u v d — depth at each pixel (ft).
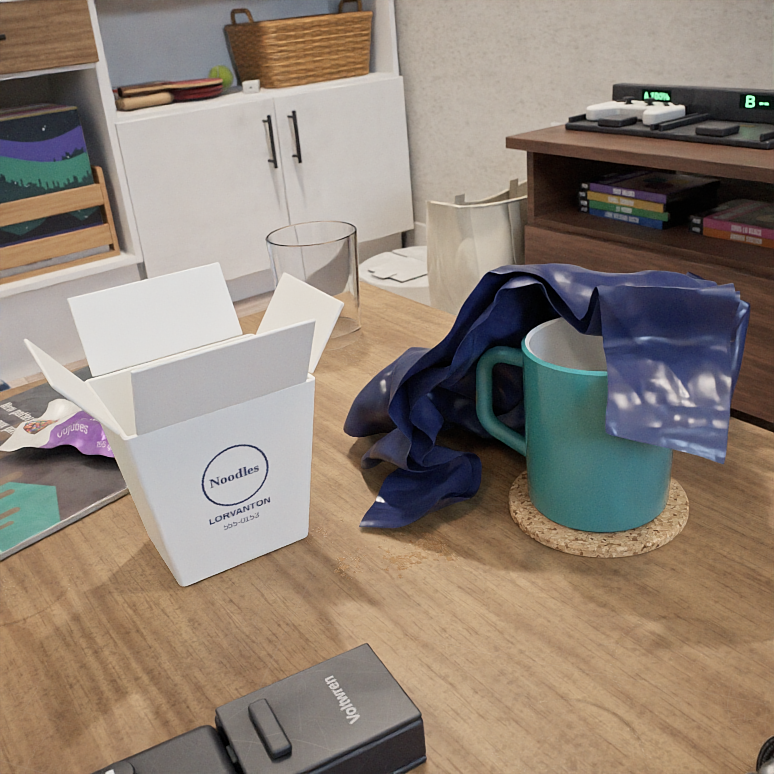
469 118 6.992
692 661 1.202
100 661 1.308
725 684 1.158
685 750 1.066
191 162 6.465
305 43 6.924
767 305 3.734
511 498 1.587
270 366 1.311
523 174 6.693
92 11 5.777
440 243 5.030
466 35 6.709
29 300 6.008
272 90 6.893
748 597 1.312
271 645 1.309
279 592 1.425
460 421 1.737
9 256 5.827
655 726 1.105
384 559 1.483
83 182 6.011
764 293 3.727
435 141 7.443
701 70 5.157
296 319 1.504
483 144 6.956
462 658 1.249
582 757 1.071
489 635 1.288
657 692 1.157
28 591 1.484
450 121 7.196
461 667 1.233
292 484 1.480
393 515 1.577
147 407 1.231
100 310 1.507
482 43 6.595
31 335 6.091
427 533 1.542
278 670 1.259
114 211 6.297
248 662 1.279
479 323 1.448
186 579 1.446
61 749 1.154
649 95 4.633
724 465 1.661
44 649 1.343
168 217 6.490
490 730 1.124
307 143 7.005
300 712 1.065
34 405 2.166
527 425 1.485
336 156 7.207
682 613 1.293
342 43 7.124
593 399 1.341
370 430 1.773
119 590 1.466
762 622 1.260
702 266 3.947
